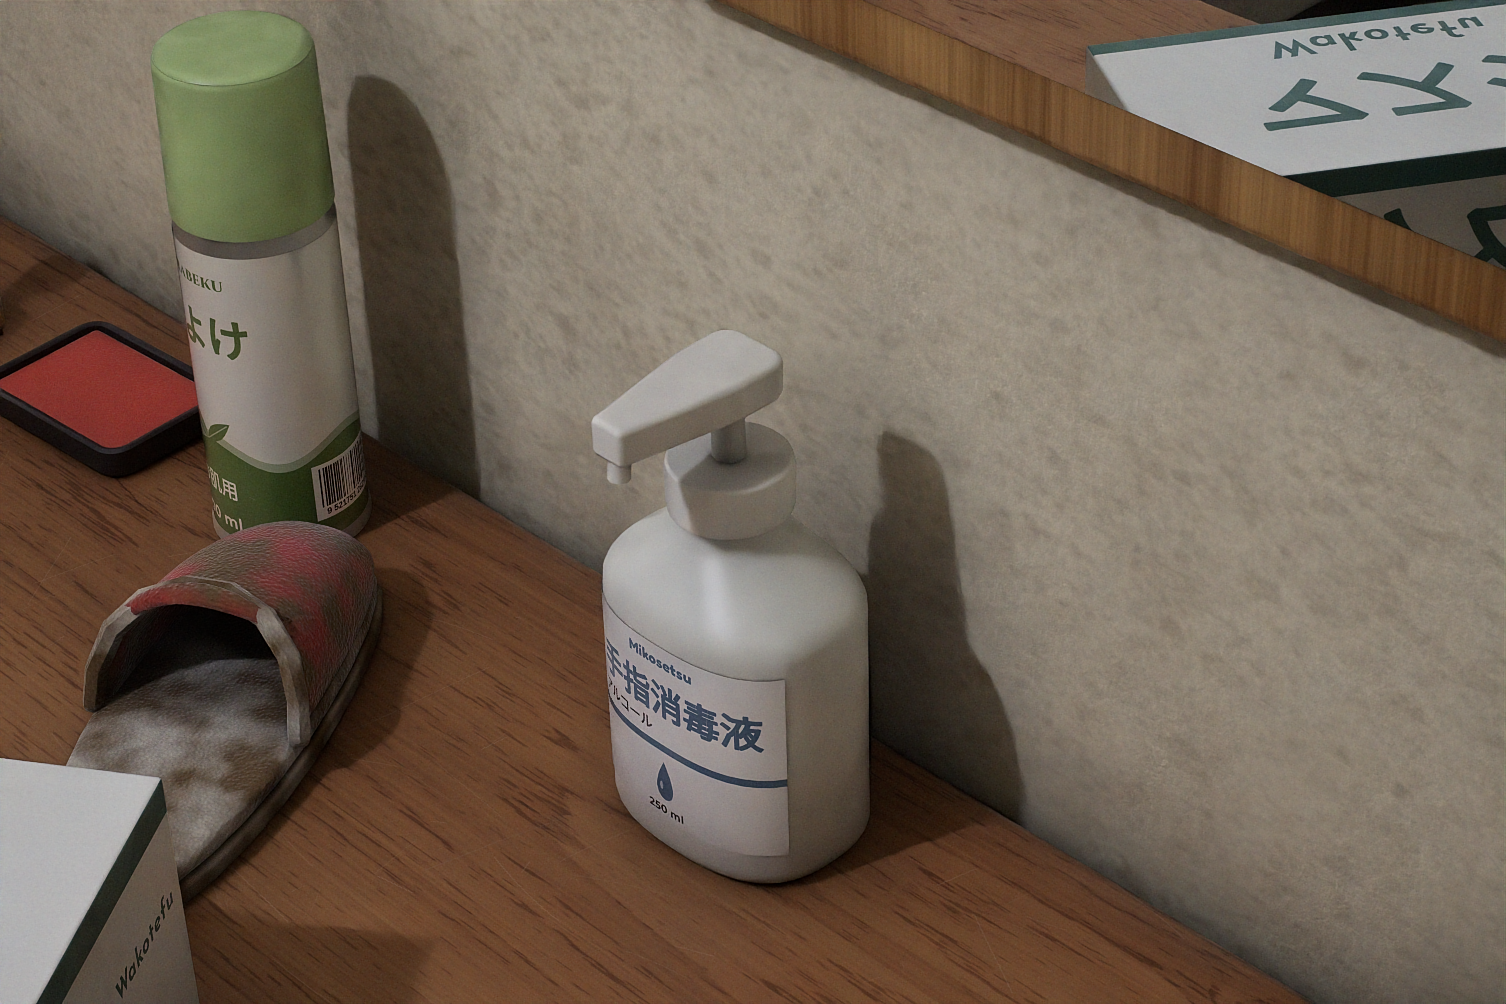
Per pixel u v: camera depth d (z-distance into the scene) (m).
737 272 0.915
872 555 0.926
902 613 0.927
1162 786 0.876
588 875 0.906
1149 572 0.843
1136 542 0.842
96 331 1.124
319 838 0.922
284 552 0.961
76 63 1.135
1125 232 0.796
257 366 0.989
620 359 0.974
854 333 0.889
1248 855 0.863
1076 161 0.798
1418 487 0.762
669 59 0.896
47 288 1.167
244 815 0.913
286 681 0.929
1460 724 0.785
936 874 0.902
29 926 0.769
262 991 0.872
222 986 0.874
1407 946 0.833
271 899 0.901
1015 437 0.859
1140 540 0.840
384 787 0.939
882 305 0.875
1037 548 0.872
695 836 0.897
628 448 0.818
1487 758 0.784
